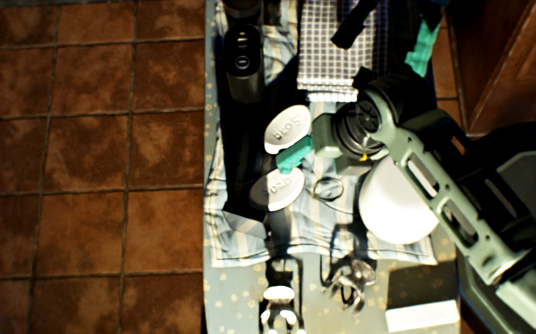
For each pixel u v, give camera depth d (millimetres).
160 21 2270
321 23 1136
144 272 1966
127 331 1904
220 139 1143
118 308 1930
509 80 1659
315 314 1032
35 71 2223
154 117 2142
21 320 1928
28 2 2319
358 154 820
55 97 2184
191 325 1902
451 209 710
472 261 698
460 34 1985
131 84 2192
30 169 2097
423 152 702
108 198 2050
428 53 848
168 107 2152
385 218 964
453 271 1046
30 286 1966
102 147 2112
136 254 1983
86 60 2228
